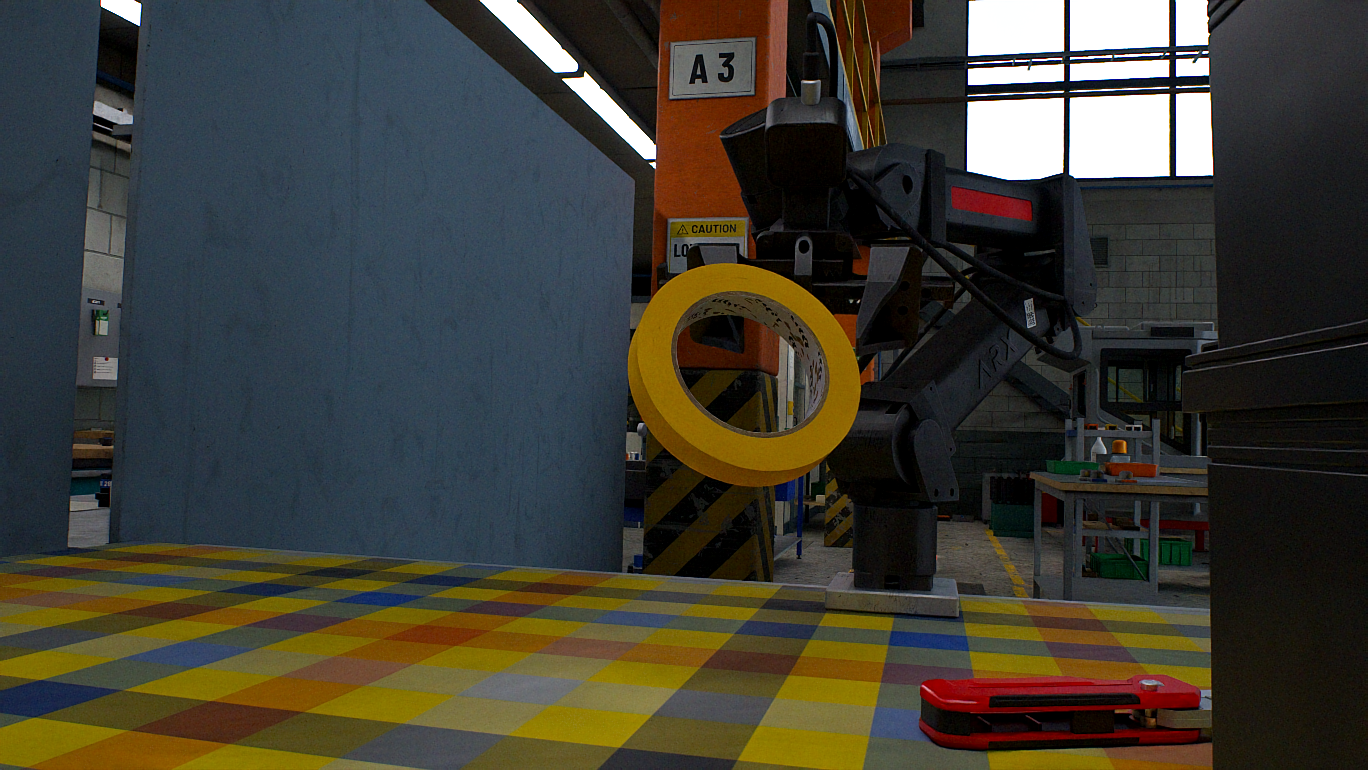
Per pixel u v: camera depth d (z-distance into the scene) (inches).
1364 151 4.18
